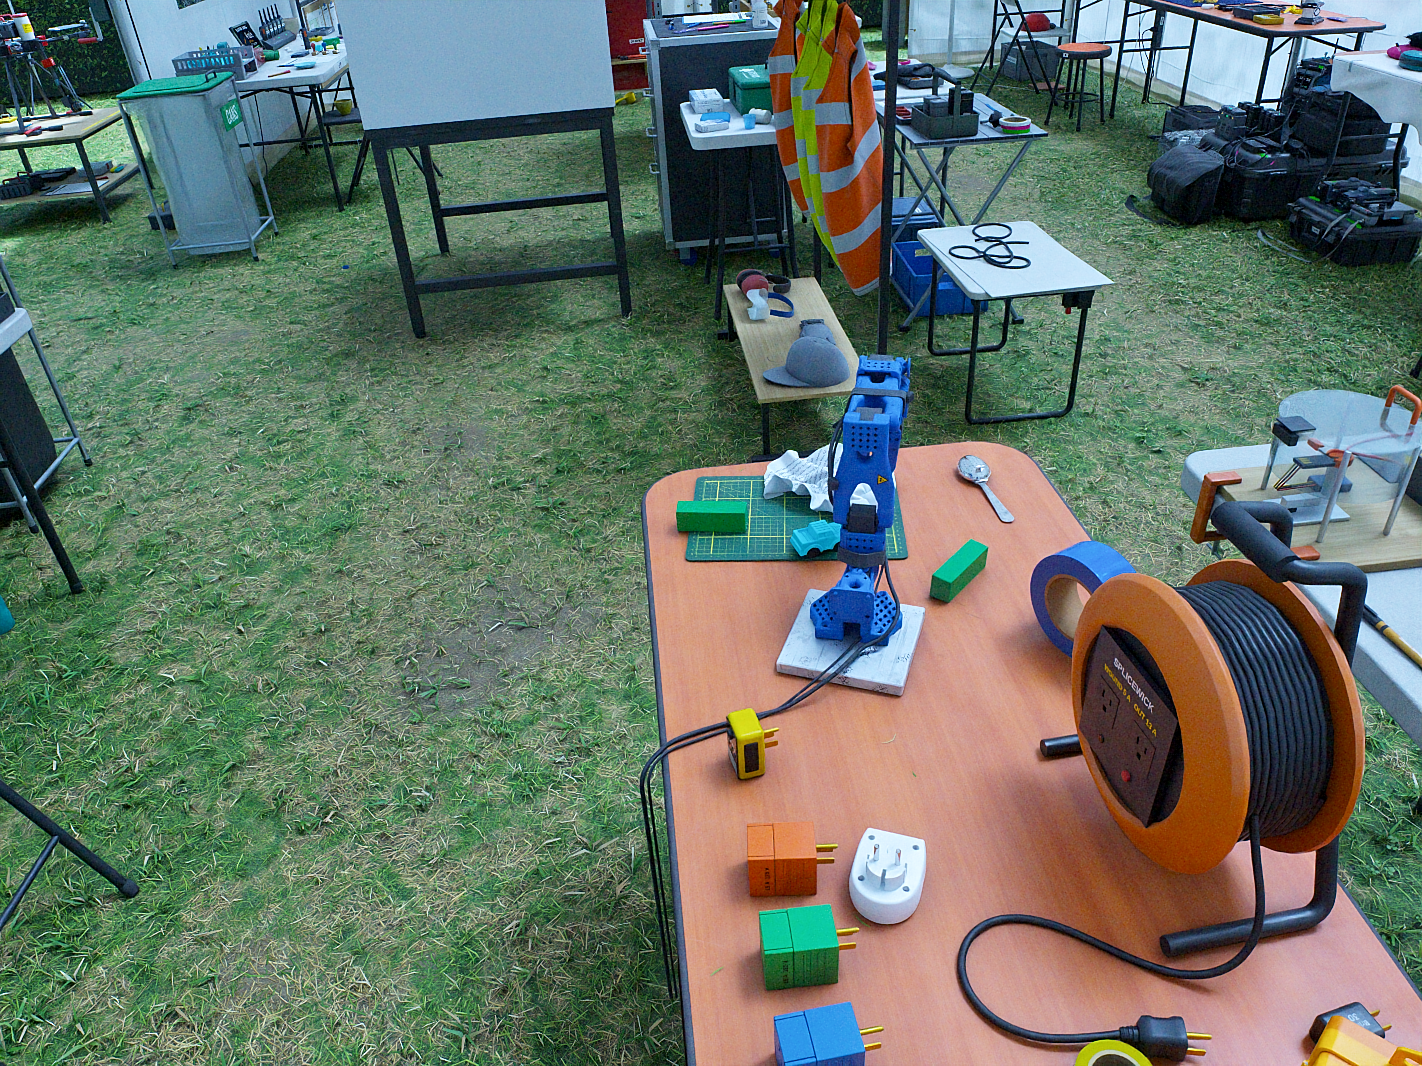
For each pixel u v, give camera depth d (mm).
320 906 1831
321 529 2895
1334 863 854
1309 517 1347
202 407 3624
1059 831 976
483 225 5216
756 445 3150
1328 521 1291
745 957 885
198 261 5031
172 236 5465
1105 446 3022
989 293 2886
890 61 2439
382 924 1792
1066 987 842
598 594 2563
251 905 1840
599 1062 1563
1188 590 864
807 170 3002
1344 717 771
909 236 4575
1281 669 786
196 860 1932
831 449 1199
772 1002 848
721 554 1388
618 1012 1616
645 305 4178
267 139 6673
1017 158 3486
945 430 3159
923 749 1075
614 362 3726
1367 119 4288
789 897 933
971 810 1004
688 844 990
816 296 3572
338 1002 1670
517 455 3187
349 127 7566
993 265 3069
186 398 3698
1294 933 868
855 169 2606
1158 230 4596
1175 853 831
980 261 3104
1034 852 957
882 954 879
